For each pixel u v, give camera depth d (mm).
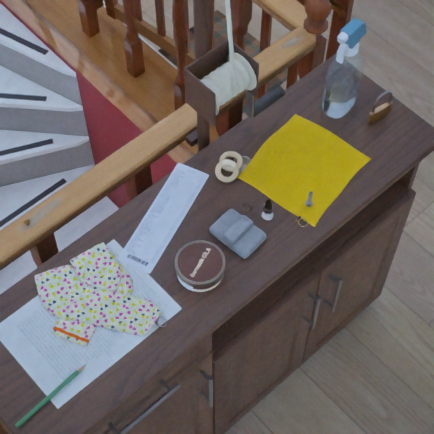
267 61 1992
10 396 1555
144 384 1570
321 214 1763
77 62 3230
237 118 2035
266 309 1896
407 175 2021
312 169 1824
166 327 1628
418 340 2507
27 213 1770
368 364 2467
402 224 2162
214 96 1593
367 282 2308
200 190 1796
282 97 1931
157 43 3023
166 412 1822
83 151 3736
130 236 1736
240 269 1696
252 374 2104
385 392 2422
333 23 2310
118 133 3357
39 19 3274
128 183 1940
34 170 3743
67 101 3504
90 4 3022
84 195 1793
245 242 1703
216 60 1678
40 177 3789
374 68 3071
